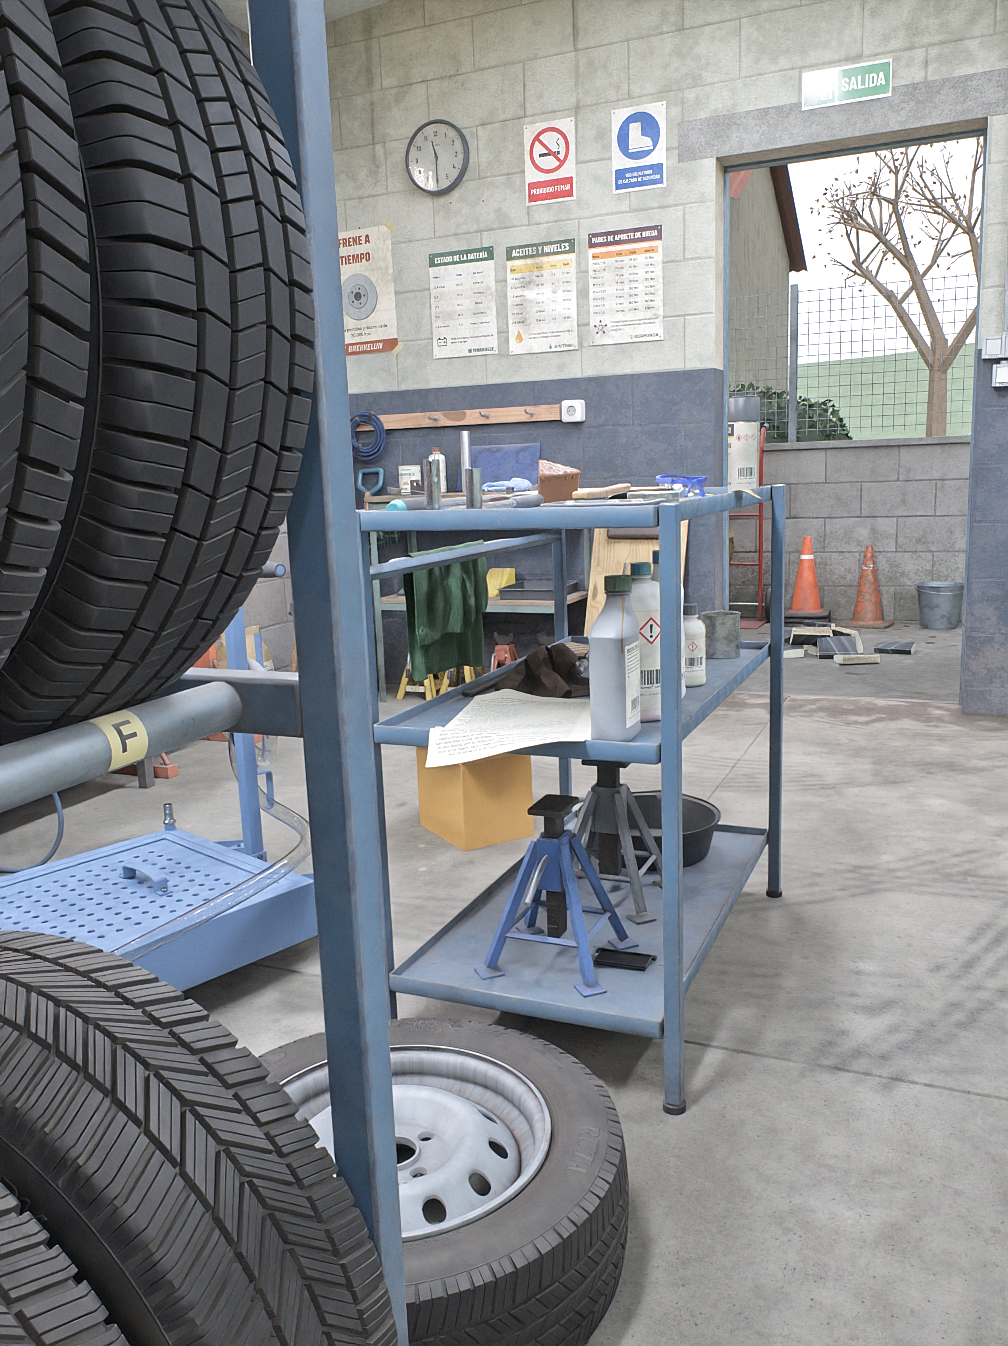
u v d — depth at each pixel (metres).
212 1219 0.645
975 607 3.895
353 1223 0.727
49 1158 0.623
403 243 4.506
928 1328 1.192
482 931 1.951
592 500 1.603
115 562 0.532
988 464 3.790
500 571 4.498
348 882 0.727
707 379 4.117
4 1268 0.550
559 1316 1.120
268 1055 1.481
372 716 1.683
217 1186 0.657
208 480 0.554
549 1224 1.133
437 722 1.757
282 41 0.629
